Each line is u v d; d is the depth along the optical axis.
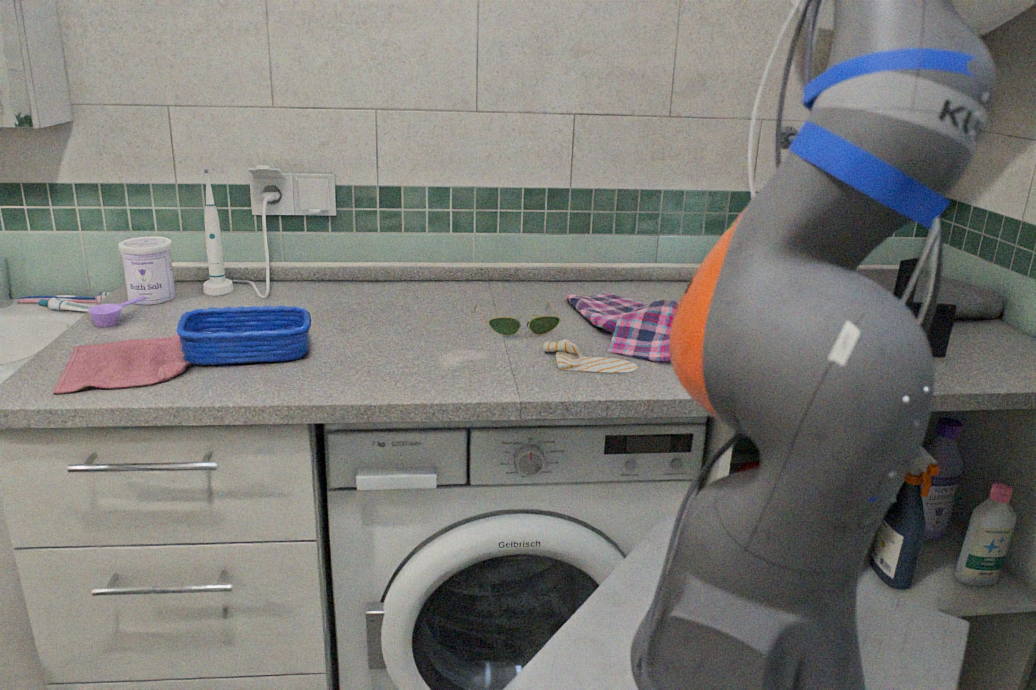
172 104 1.515
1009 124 1.529
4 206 1.547
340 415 1.107
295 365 1.225
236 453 1.134
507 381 1.194
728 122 1.644
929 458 1.369
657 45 1.574
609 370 1.240
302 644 1.264
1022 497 1.475
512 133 1.605
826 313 0.617
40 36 1.368
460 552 1.231
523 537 1.235
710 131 1.647
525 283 1.685
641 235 1.710
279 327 1.326
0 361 1.532
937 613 0.923
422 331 1.387
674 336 0.749
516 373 1.224
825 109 0.650
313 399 1.112
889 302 0.634
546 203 1.663
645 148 1.645
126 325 1.367
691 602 0.706
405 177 1.613
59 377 1.152
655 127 1.631
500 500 1.259
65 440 1.099
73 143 1.520
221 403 1.090
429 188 1.626
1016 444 1.491
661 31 1.566
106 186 1.555
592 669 0.826
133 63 1.482
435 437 1.202
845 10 0.658
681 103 1.620
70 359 1.202
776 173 0.690
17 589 1.400
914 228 1.773
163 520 1.159
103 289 1.626
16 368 1.276
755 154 1.674
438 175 1.619
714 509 0.734
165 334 1.332
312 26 1.494
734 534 0.700
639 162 1.654
